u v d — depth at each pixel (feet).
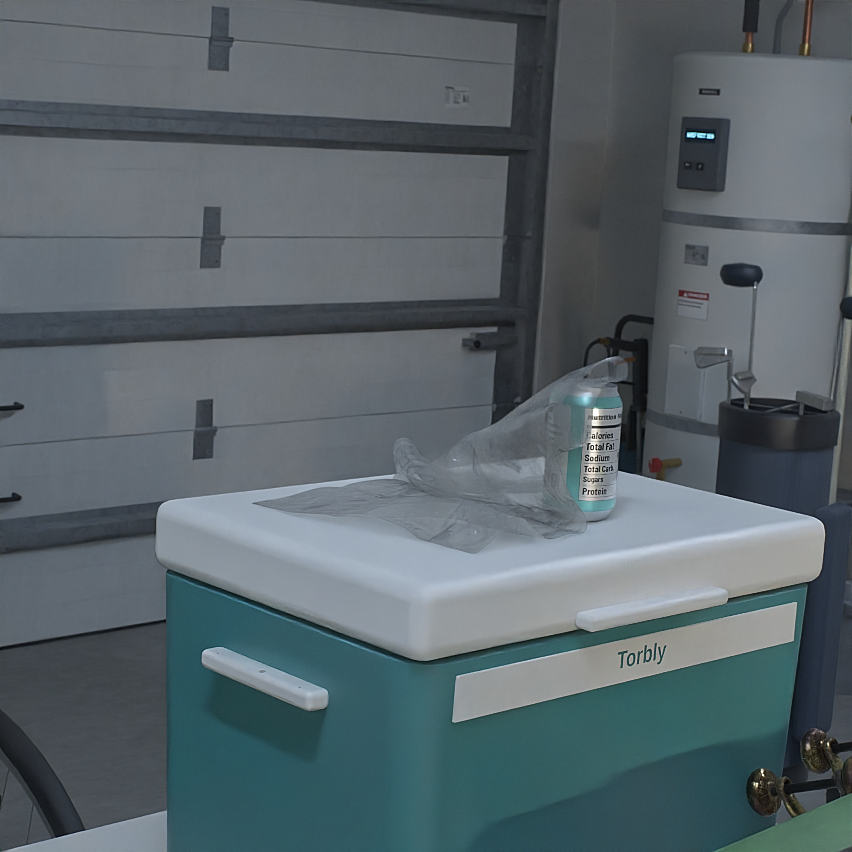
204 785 5.456
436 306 19.104
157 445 17.044
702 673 5.518
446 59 18.668
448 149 18.865
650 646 5.314
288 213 17.634
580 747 5.198
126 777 13.438
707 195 17.078
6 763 8.051
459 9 18.648
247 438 17.736
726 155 16.904
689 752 5.548
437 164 18.814
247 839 5.323
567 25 19.995
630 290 20.571
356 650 4.882
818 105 16.738
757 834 4.864
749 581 5.577
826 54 18.493
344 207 18.085
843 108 16.854
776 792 5.681
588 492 5.496
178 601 5.464
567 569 5.028
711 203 17.056
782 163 16.786
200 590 5.377
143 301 16.688
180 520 5.416
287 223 17.645
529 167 19.763
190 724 5.479
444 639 4.736
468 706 4.843
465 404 19.631
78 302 16.233
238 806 5.340
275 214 17.532
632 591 5.213
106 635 16.940
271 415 17.889
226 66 16.871
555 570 4.999
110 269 16.400
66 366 16.255
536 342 20.458
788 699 5.855
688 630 5.422
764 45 19.032
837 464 17.343
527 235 19.833
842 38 18.345
